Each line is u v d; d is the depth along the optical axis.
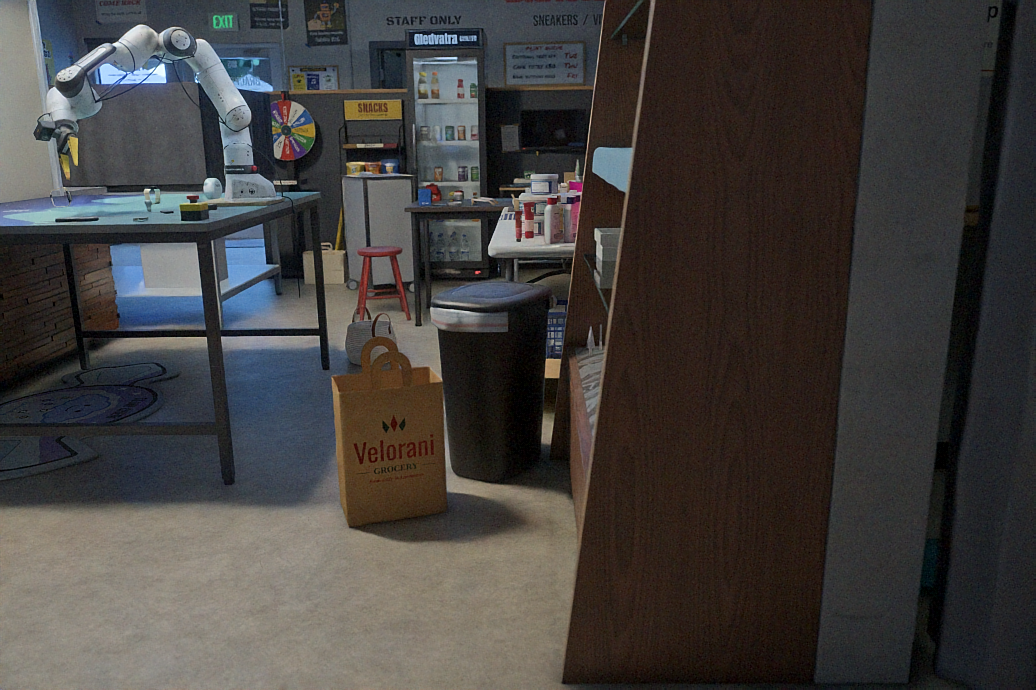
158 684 1.806
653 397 1.626
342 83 9.346
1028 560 1.462
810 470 1.657
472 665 1.858
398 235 6.185
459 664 1.862
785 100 1.483
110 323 4.815
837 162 1.508
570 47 9.194
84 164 4.860
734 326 1.588
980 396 1.587
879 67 1.466
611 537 1.702
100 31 9.257
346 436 2.452
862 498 1.670
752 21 1.451
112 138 4.817
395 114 7.055
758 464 1.656
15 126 3.744
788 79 1.474
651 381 1.618
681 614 1.743
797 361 1.602
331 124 7.113
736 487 1.670
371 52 9.246
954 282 1.558
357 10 9.151
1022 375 1.539
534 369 2.860
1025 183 1.477
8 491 2.818
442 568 2.278
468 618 2.040
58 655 1.912
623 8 2.640
